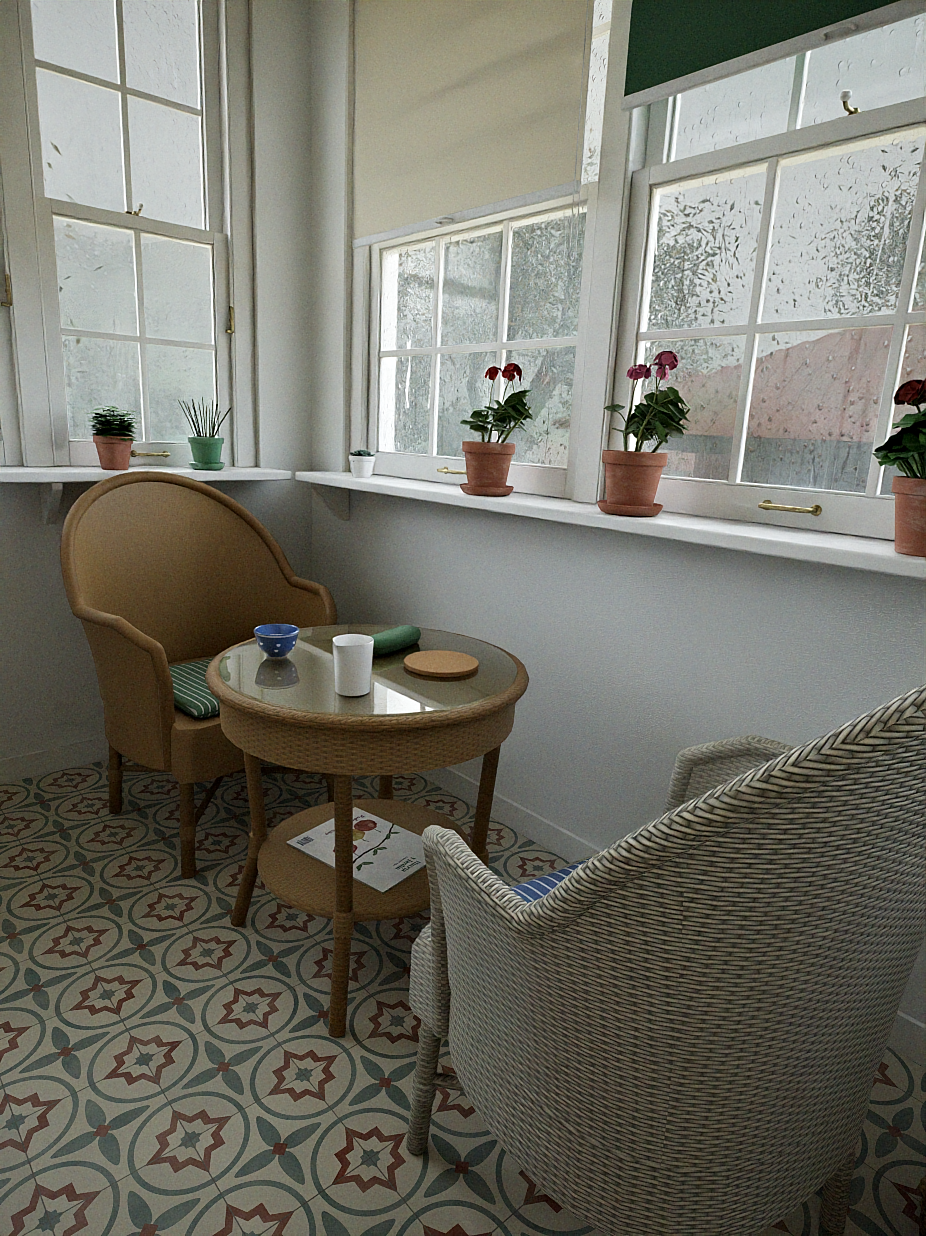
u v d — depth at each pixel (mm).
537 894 1141
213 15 2338
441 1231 1079
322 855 1603
